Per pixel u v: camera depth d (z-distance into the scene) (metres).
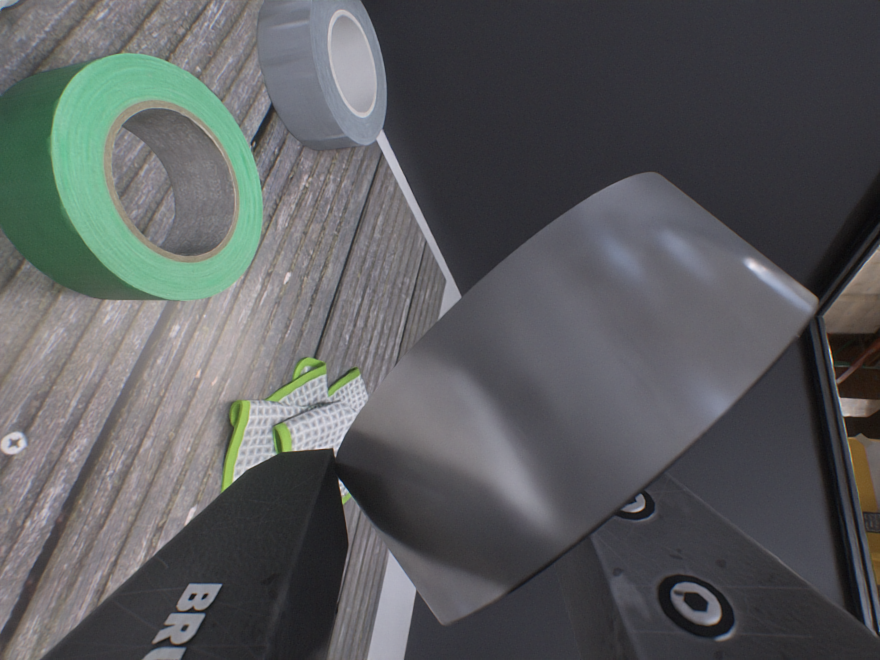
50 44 0.235
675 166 0.548
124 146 0.272
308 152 0.436
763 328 0.059
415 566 0.072
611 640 0.060
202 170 0.289
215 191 0.291
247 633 0.056
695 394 0.054
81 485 0.255
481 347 0.060
